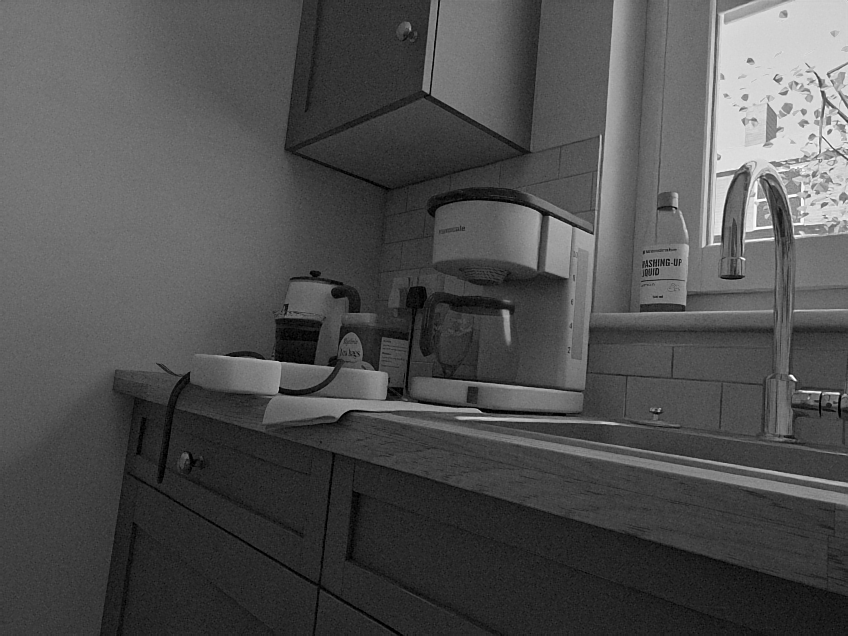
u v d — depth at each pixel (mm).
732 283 978
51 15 1004
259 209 1272
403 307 1339
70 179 1021
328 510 605
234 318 1229
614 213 1094
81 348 1030
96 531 1043
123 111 1082
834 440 748
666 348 924
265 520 687
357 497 581
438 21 999
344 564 570
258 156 1272
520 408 796
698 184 1044
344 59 1183
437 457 447
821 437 759
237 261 1235
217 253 1205
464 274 880
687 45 1097
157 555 921
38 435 984
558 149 1135
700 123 1057
